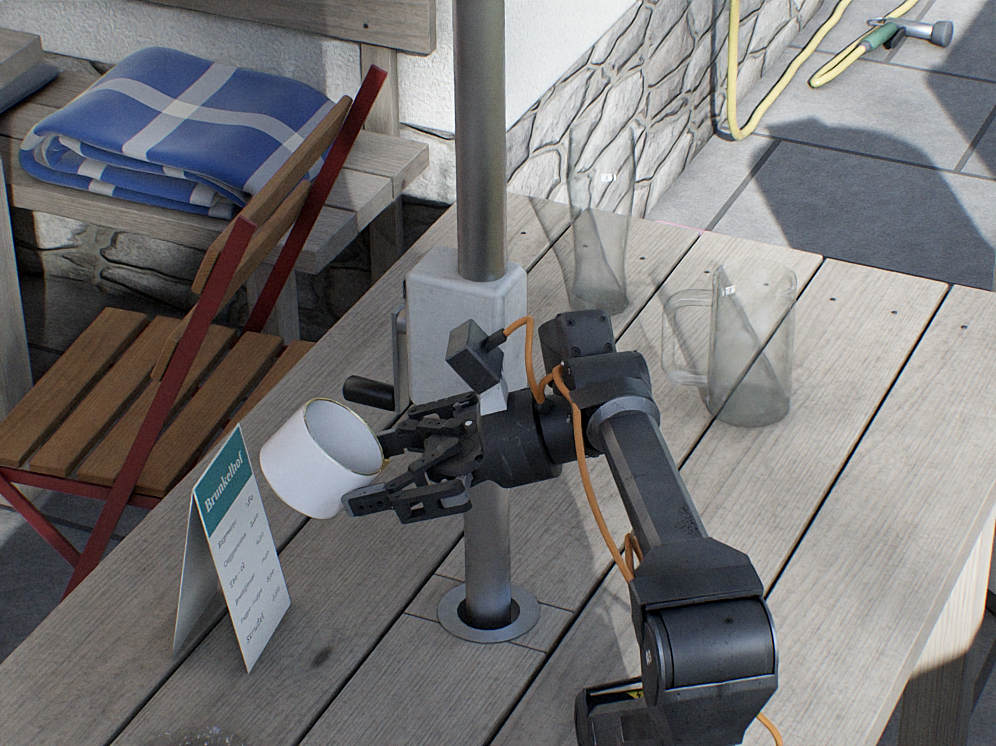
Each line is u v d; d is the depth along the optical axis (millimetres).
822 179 4491
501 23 1897
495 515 2149
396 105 3697
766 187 4467
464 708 2119
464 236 1997
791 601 2242
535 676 2170
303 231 3101
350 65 3711
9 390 3526
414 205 3790
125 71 3630
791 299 2698
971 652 2854
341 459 1977
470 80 1913
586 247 2797
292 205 3012
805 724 2098
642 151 4283
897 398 2527
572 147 3957
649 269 2754
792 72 4843
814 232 4324
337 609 2238
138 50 3870
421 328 2053
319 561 2300
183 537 2334
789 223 4352
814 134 4643
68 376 3107
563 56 3846
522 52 3685
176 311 4116
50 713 2119
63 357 3146
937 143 4607
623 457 1743
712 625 1609
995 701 3249
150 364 3129
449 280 2021
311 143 2870
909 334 2633
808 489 2392
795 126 4672
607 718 1833
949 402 2520
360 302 2699
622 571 1637
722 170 4524
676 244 2802
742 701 1628
